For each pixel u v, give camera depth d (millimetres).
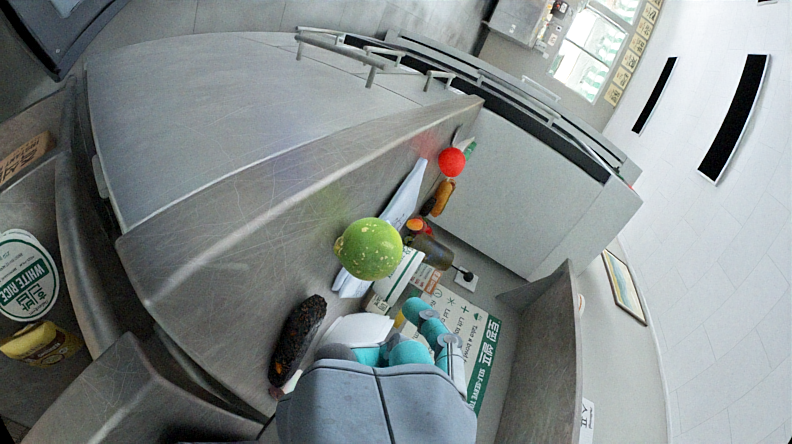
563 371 464
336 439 58
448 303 829
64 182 98
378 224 207
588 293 1158
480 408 564
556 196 797
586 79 3269
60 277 128
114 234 435
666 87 1810
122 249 63
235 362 142
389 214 299
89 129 338
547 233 867
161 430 70
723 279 635
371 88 387
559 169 755
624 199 676
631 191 653
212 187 109
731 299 516
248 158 153
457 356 138
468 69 1403
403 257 524
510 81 1329
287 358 203
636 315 1125
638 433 492
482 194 922
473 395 590
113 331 75
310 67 387
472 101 589
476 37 3534
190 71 239
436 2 1809
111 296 240
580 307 661
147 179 103
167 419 76
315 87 307
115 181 89
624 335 975
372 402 73
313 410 67
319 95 287
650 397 653
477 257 1073
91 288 78
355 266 196
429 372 86
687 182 1260
